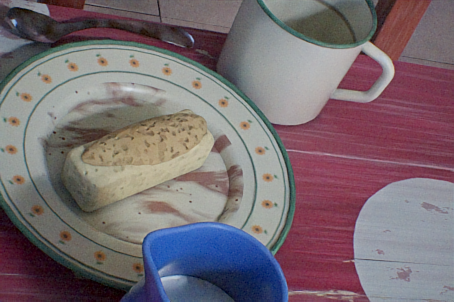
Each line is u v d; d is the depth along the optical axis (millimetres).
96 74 585
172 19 1841
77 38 623
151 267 400
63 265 484
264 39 588
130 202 539
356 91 638
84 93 575
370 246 592
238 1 1951
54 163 539
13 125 533
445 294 587
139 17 1810
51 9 633
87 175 506
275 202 563
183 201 553
